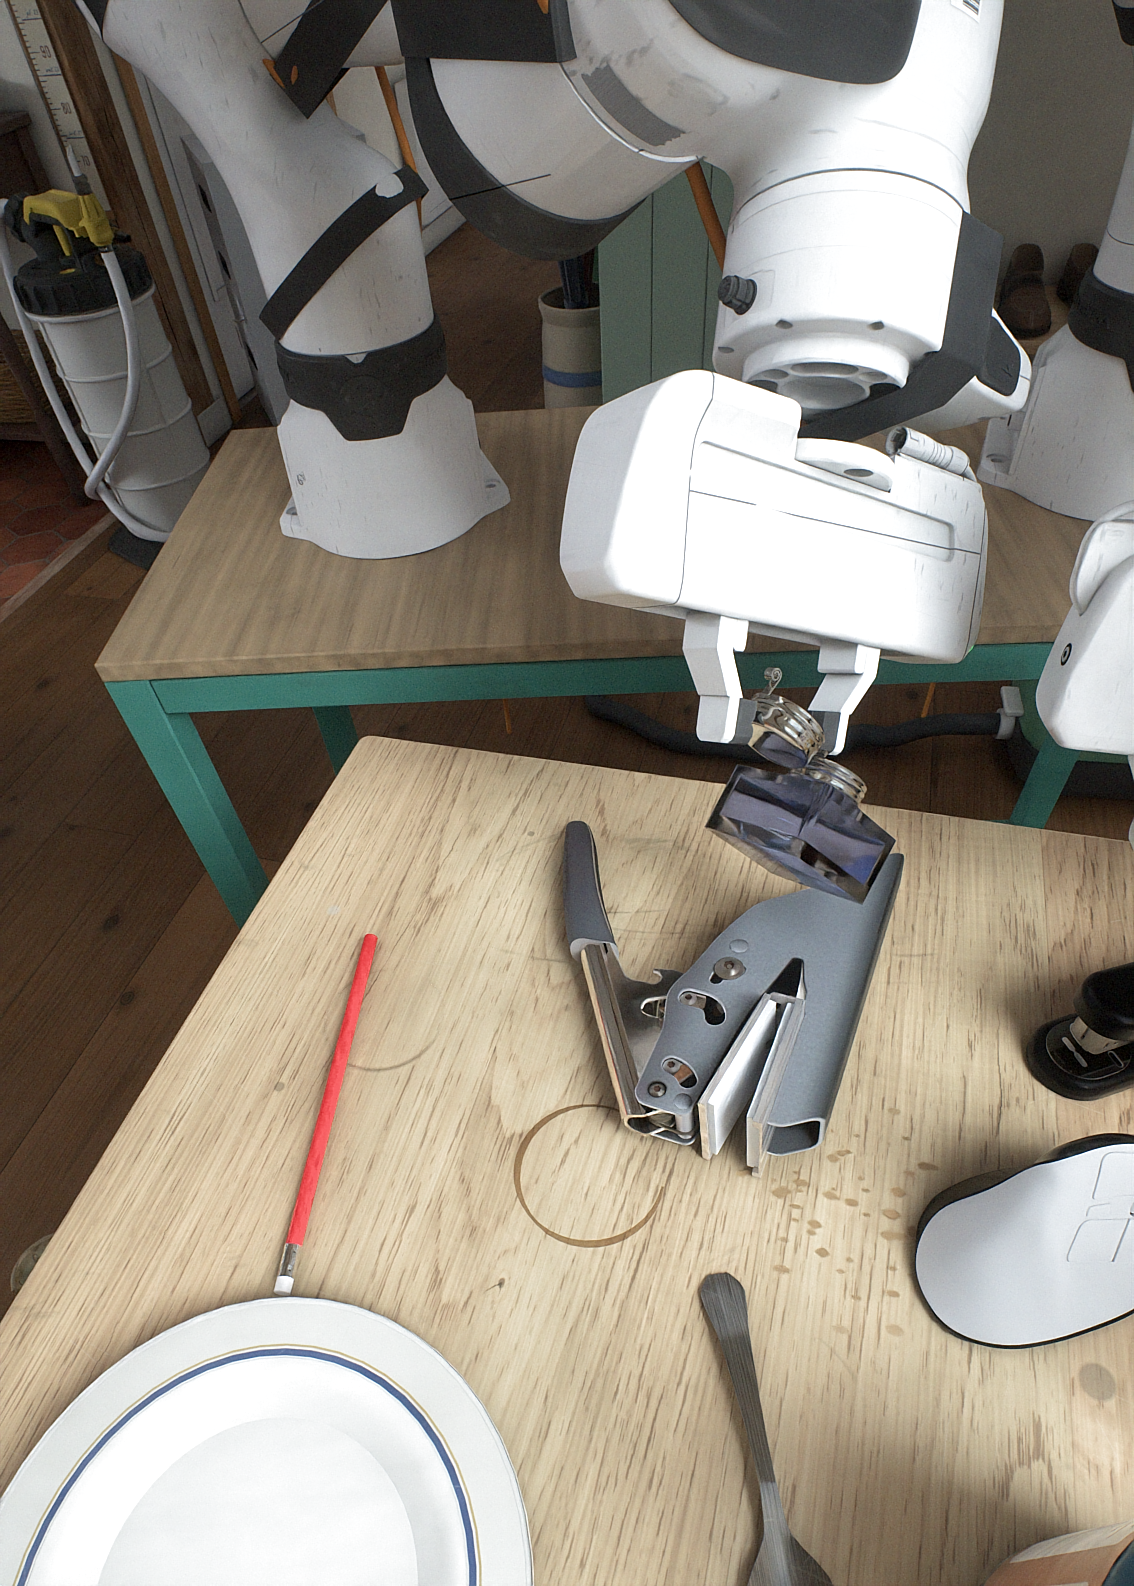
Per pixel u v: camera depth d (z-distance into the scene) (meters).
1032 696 1.478
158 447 2.094
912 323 0.310
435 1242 0.393
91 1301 0.386
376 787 0.580
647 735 1.697
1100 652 0.320
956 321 0.323
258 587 0.686
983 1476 0.324
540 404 2.727
